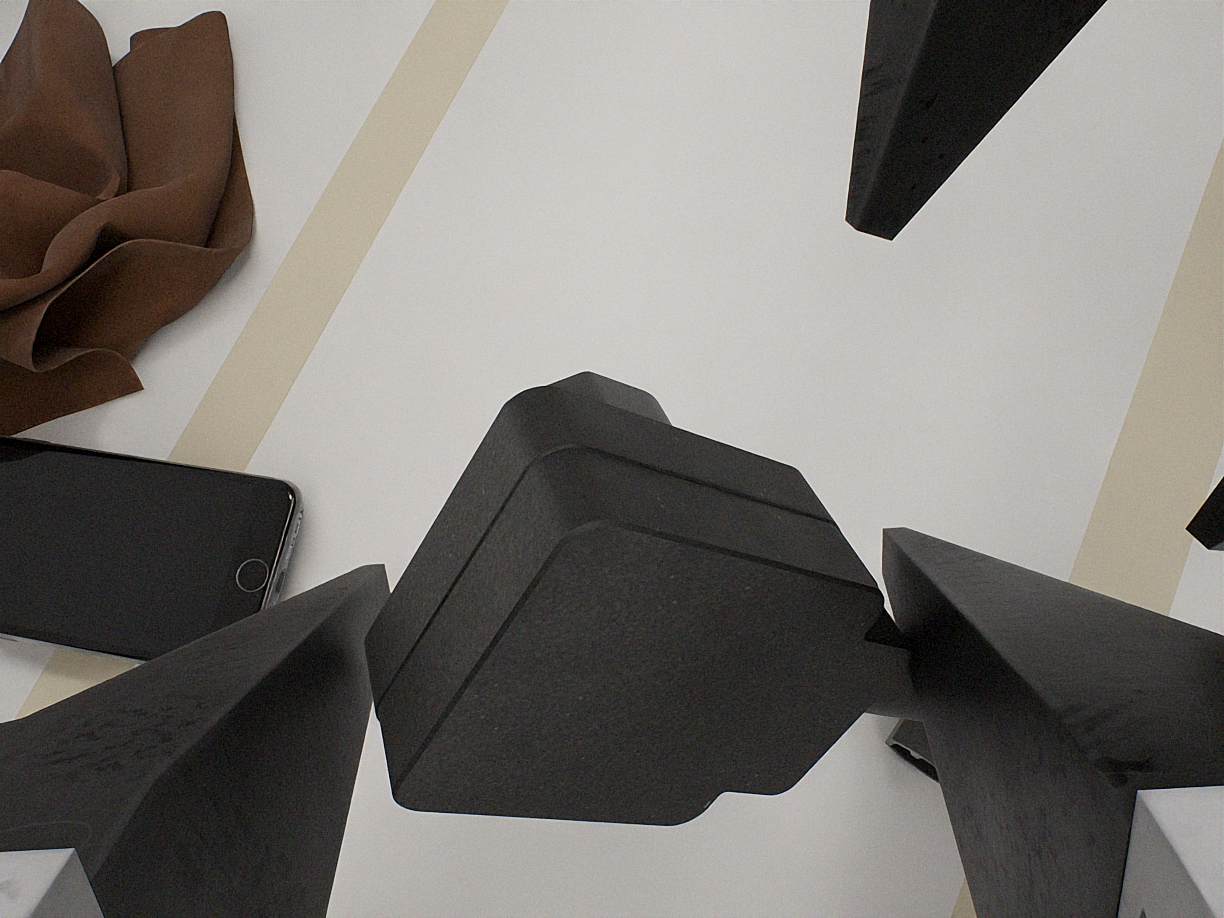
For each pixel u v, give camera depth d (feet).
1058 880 0.215
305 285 1.243
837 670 0.335
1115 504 1.040
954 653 0.286
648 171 1.235
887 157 0.359
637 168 1.239
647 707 0.314
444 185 1.265
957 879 0.949
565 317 1.186
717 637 0.303
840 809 0.981
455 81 1.313
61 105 1.206
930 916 0.942
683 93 1.265
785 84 1.251
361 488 1.149
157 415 1.211
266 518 1.083
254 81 1.355
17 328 1.105
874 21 0.353
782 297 1.160
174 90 1.309
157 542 1.089
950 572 0.313
